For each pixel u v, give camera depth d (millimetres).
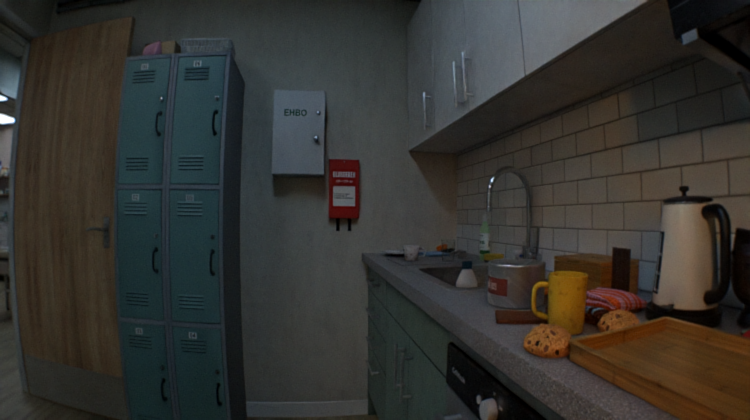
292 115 2003
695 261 503
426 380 1070
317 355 2128
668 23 553
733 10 303
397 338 1449
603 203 1034
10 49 2361
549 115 1326
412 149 2186
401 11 2274
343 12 2210
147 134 1576
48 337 1652
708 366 330
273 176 2116
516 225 1585
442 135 1783
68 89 1710
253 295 2077
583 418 356
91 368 1681
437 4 1674
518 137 1565
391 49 2254
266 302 2088
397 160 2240
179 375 1569
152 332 1554
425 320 1103
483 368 701
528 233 1360
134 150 1563
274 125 1985
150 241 1567
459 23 1421
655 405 298
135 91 1568
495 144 1784
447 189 2288
